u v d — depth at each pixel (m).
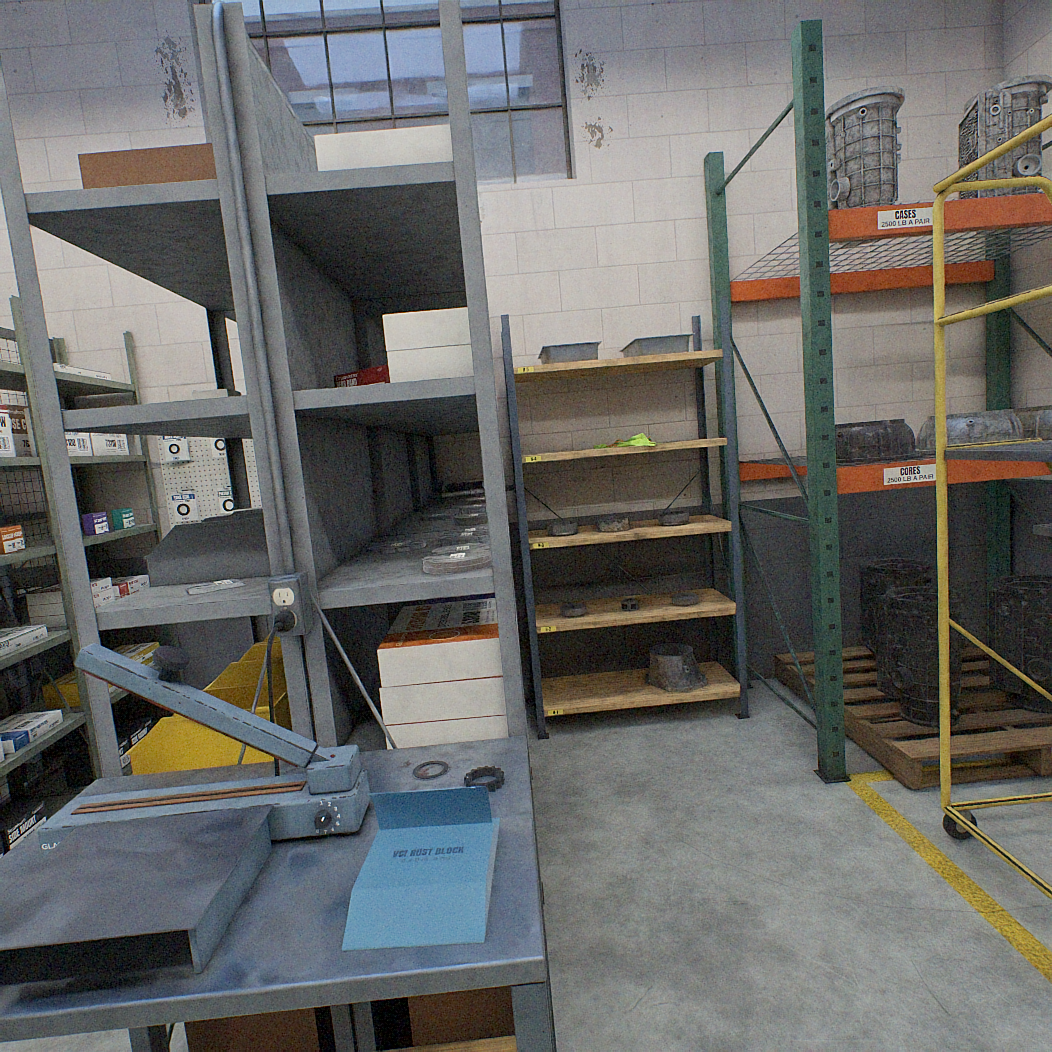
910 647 2.629
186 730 1.243
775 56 3.259
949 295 3.429
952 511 3.564
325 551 1.339
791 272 3.383
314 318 1.419
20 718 2.543
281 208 1.137
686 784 2.617
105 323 3.279
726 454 3.382
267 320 1.096
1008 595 2.657
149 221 1.143
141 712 3.514
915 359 3.461
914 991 1.591
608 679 3.452
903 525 3.562
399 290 1.765
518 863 0.814
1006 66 3.289
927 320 3.440
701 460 3.454
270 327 1.097
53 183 3.195
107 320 3.278
